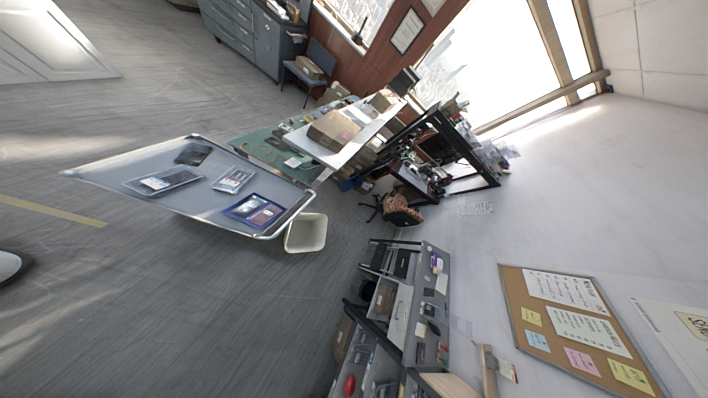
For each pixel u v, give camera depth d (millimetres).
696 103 946
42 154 844
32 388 619
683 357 529
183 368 830
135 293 837
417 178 1896
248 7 1378
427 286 1052
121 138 1040
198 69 1537
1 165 766
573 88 1515
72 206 833
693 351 526
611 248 806
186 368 835
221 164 704
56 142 885
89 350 710
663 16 837
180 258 978
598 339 648
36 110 890
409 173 1823
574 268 843
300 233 1449
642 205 840
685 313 576
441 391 657
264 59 1752
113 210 904
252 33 1554
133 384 737
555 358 684
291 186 857
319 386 1113
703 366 502
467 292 1105
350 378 997
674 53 892
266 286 1166
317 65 2009
